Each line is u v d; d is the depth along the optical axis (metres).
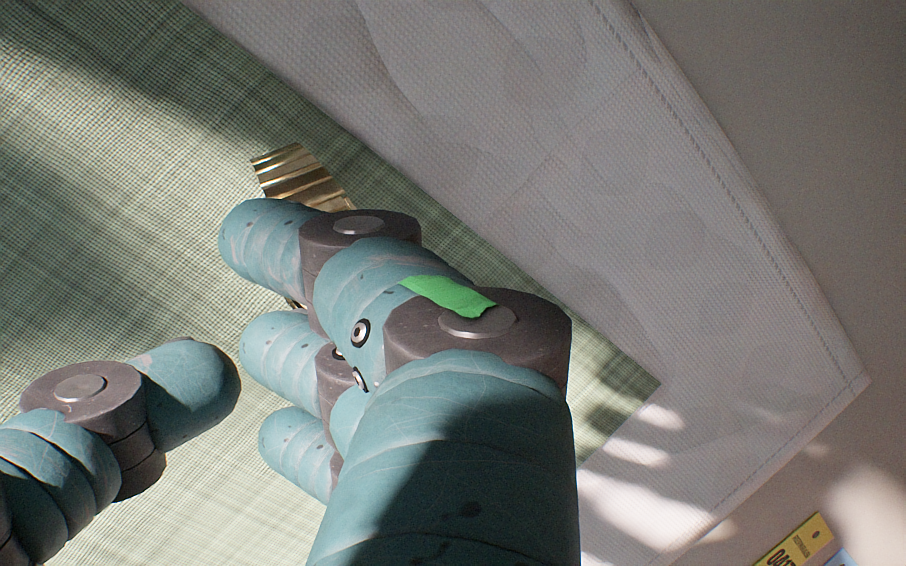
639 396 0.269
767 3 0.237
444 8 0.202
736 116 0.248
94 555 0.220
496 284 0.234
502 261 0.233
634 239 0.248
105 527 0.218
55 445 0.103
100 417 0.109
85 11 0.172
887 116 0.272
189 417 0.124
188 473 0.222
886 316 0.309
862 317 0.304
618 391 0.265
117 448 0.113
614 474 0.281
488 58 0.211
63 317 0.195
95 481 0.105
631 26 0.221
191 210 0.197
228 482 0.227
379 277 0.082
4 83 0.171
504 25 0.209
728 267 0.265
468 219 0.226
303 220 0.103
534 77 0.217
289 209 0.106
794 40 0.246
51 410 0.109
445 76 0.209
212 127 0.192
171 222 0.196
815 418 0.311
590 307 0.251
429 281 0.078
